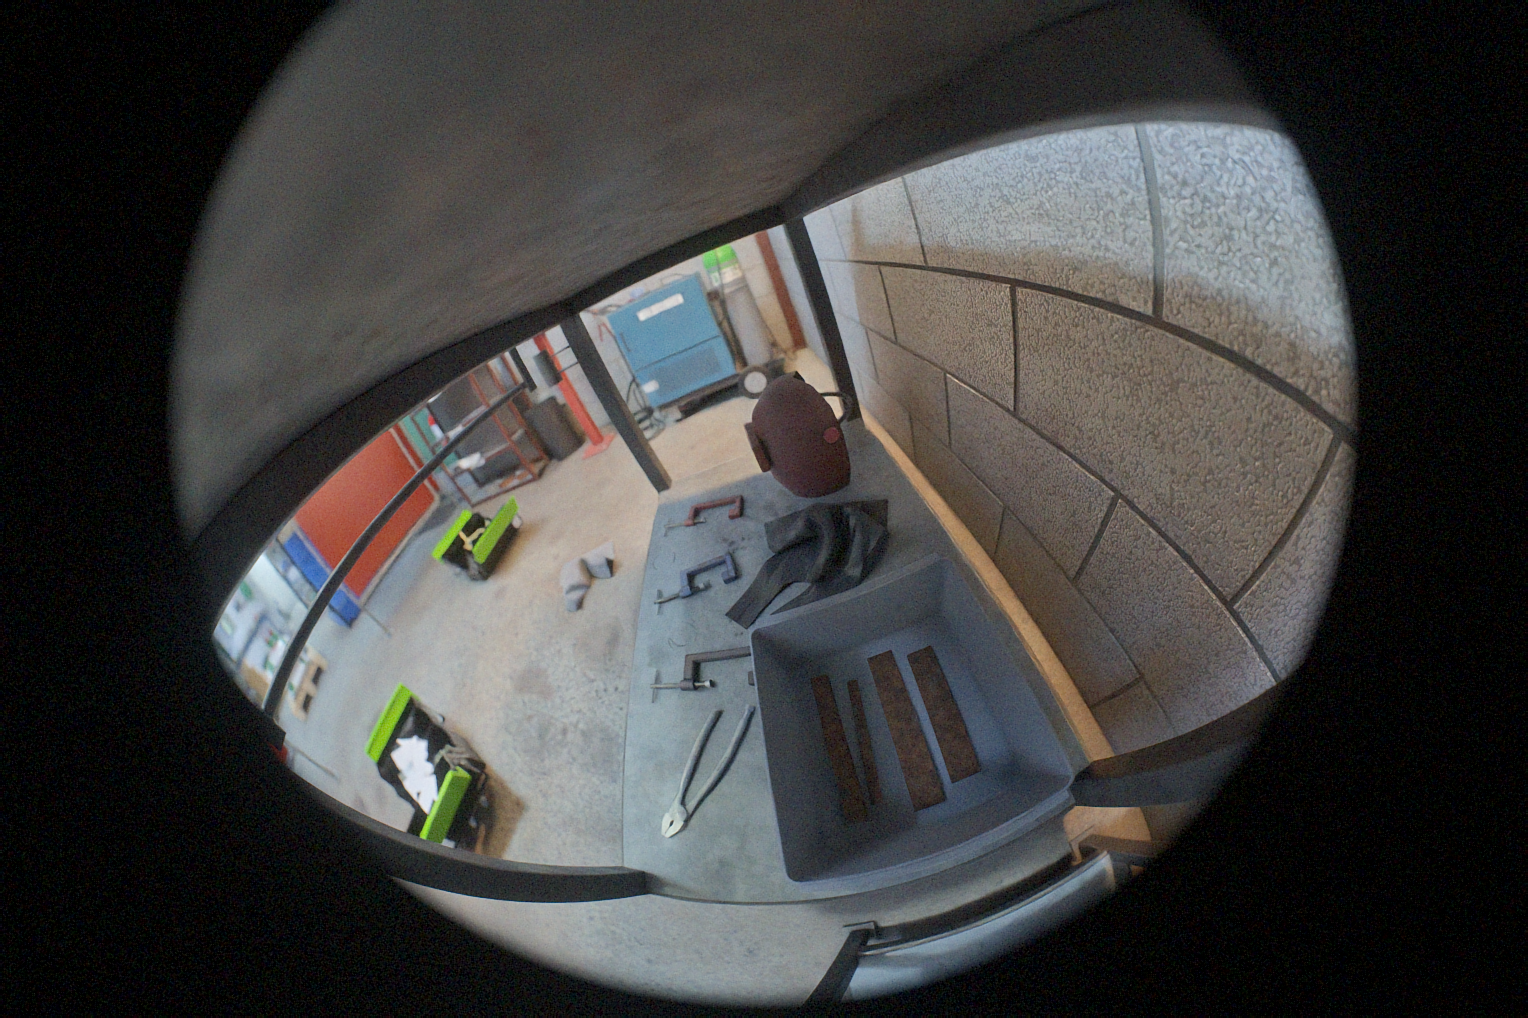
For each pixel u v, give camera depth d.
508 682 0.713
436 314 0.199
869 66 0.109
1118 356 0.224
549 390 2.428
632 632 0.853
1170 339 0.149
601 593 1.033
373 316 0.107
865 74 0.119
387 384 0.230
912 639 0.414
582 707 0.630
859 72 0.116
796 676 0.429
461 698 0.627
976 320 0.483
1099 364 0.256
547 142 0.092
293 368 0.055
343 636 0.902
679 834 0.210
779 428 0.687
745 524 0.791
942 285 0.540
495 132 0.065
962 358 0.573
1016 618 0.519
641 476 1.680
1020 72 0.076
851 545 0.589
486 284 0.229
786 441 0.692
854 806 0.207
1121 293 0.194
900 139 0.208
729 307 1.909
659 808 0.253
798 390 0.687
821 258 1.211
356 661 0.688
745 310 1.918
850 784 0.238
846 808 0.208
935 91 0.139
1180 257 0.108
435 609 1.128
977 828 0.094
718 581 0.663
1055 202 0.226
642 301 1.719
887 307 0.829
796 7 0.057
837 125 0.212
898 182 0.505
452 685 0.678
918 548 0.560
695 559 0.740
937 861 0.073
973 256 0.418
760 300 2.357
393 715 0.331
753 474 0.955
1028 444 0.444
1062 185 0.205
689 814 0.241
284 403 0.059
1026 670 0.286
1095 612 0.298
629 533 1.297
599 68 0.063
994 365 0.478
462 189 0.082
